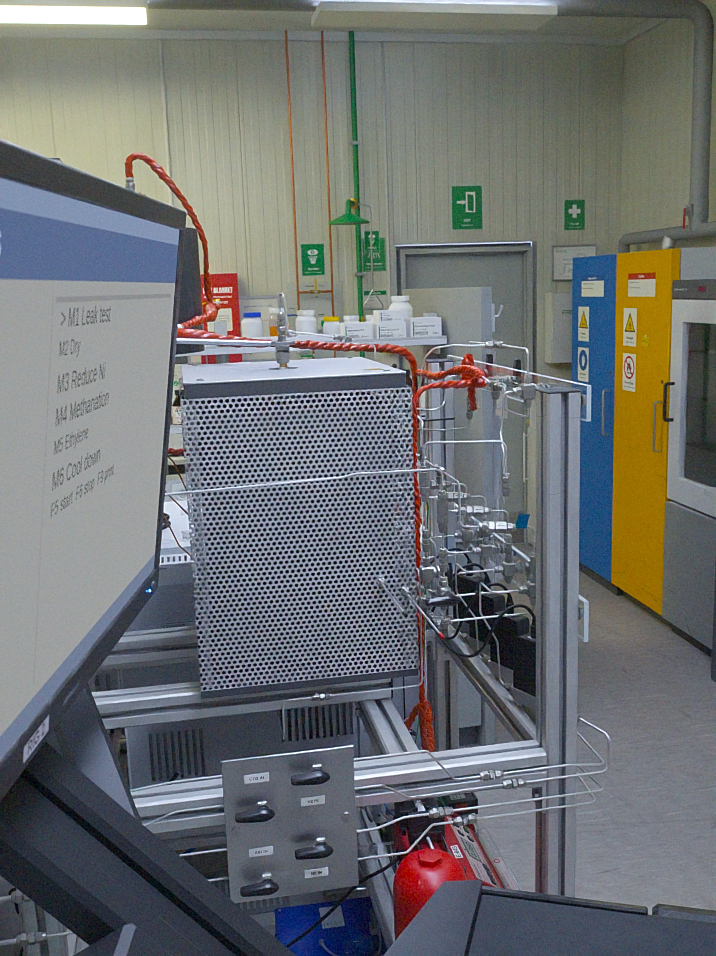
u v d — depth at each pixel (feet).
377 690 4.838
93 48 18.502
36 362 1.743
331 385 4.510
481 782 4.270
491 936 3.253
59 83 18.503
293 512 4.564
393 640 4.873
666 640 16.069
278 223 19.760
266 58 19.127
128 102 18.798
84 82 18.583
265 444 4.479
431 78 19.801
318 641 4.708
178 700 4.723
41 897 2.234
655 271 15.786
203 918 2.510
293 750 6.377
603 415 17.817
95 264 2.032
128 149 18.956
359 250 19.988
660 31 18.885
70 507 2.056
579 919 3.323
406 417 4.712
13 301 1.599
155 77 18.806
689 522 15.279
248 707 4.798
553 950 3.173
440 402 5.930
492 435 11.613
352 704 6.396
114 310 2.221
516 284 21.141
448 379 5.415
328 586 4.755
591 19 18.926
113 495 2.410
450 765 4.232
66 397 1.941
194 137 19.146
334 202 19.894
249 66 19.095
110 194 2.054
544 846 4.419
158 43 18.638
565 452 4.095
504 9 15.514
